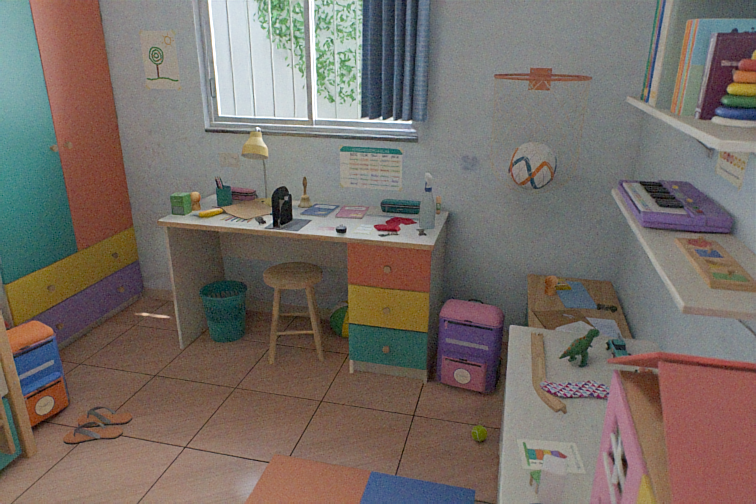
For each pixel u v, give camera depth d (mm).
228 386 2672
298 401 2564
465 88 2701
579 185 2732
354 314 2649
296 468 2150
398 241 2458
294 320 3315
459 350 2611
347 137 2909
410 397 2602
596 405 1597
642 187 1713
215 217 2766
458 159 2826
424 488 2060
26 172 2608
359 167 2961
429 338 2664
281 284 2706
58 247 2835
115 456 2212
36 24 2588
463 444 2300
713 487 624
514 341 1938
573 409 1578
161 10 2920
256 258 3248
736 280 1100
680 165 1932
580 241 2825
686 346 1698
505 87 2657
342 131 2968
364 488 2058
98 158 3050
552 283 2603
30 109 2598
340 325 3022
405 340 2633
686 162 1868
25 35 2537
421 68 2566
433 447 2280
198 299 3094
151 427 2380
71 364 2838
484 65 2645
